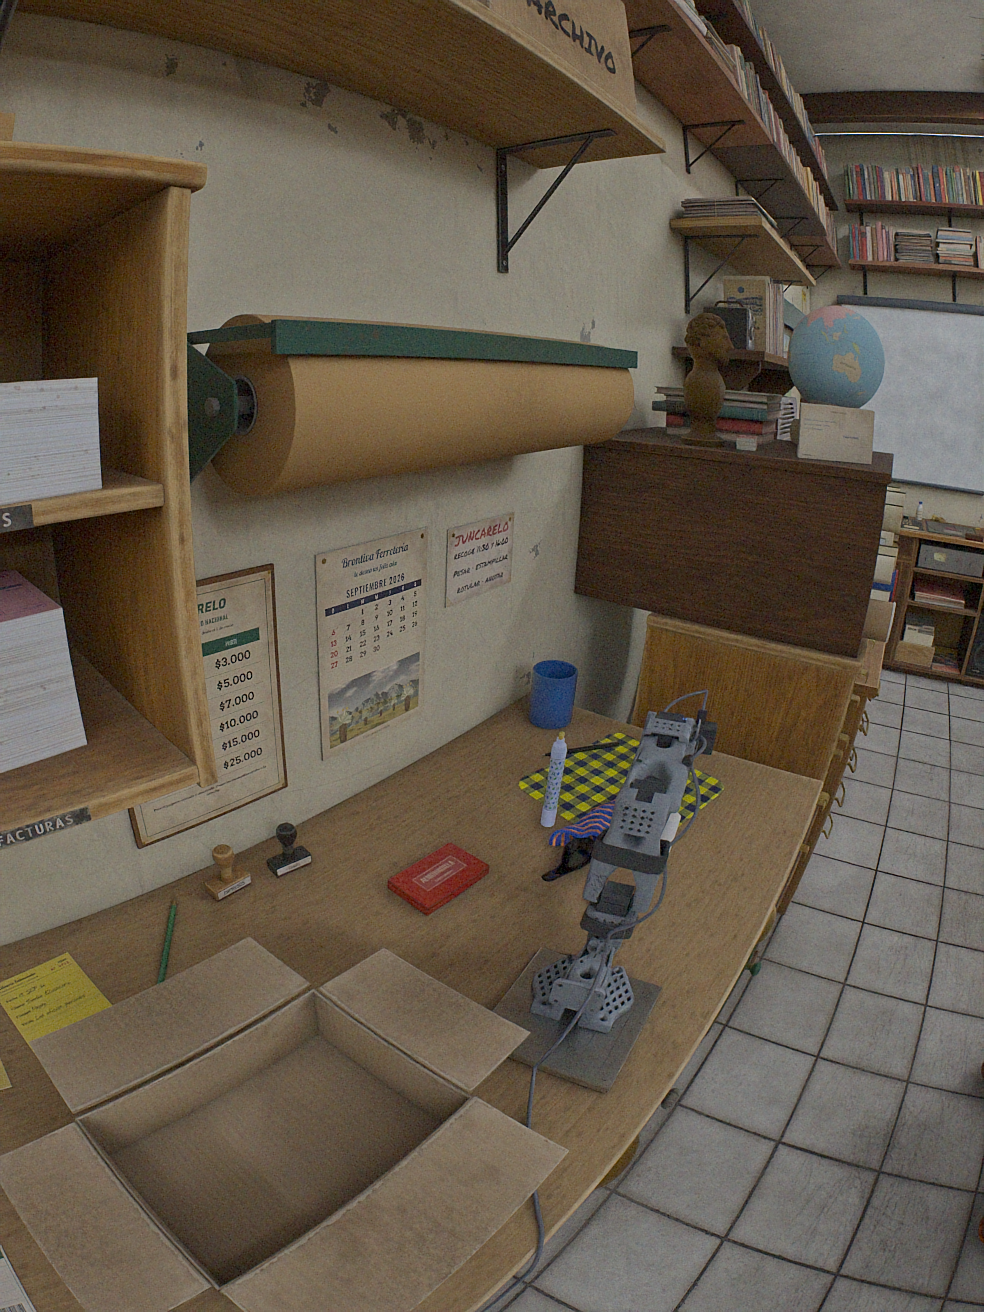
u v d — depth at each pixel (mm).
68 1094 296
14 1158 223
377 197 803
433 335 620
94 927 587
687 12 1090
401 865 755
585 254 1200
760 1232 459
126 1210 206
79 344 449
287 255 719
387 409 585
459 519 1007
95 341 423
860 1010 958
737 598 1061
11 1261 154
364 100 761
